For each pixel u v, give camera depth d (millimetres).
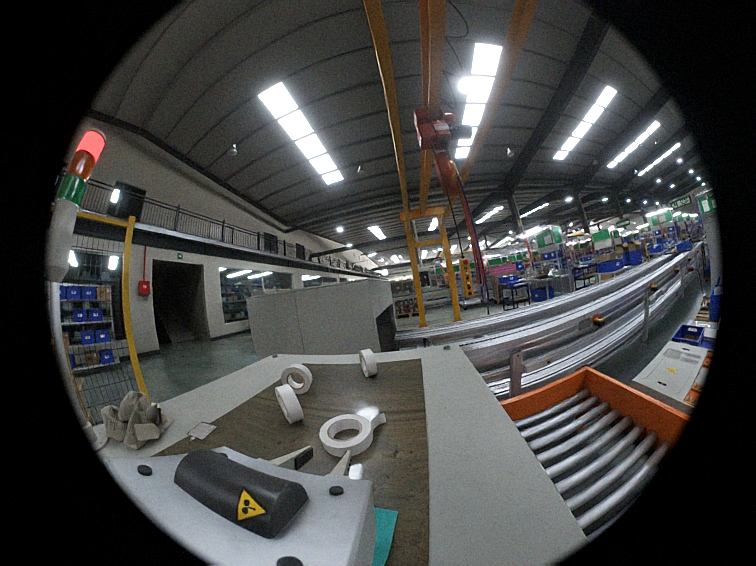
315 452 135
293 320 1130
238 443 123
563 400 623
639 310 693
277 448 132
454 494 72
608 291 1283
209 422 145
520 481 60
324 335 1087
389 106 1065
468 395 213
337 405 236
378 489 88
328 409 225
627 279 1161
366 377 330
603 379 470
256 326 1186
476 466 94
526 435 542
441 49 715
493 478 75
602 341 916
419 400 227
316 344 1093
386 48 573
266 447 130
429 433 157
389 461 122
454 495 71
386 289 1730
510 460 86
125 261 418
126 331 370
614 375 665
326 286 1104
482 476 81
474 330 1573
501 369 1010
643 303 679
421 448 134
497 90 830
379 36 487
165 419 97
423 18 520
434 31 559
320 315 1098
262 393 262
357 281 1072
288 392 193
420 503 69
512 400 732
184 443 82
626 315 750
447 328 1724
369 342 1039
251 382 308
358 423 174
